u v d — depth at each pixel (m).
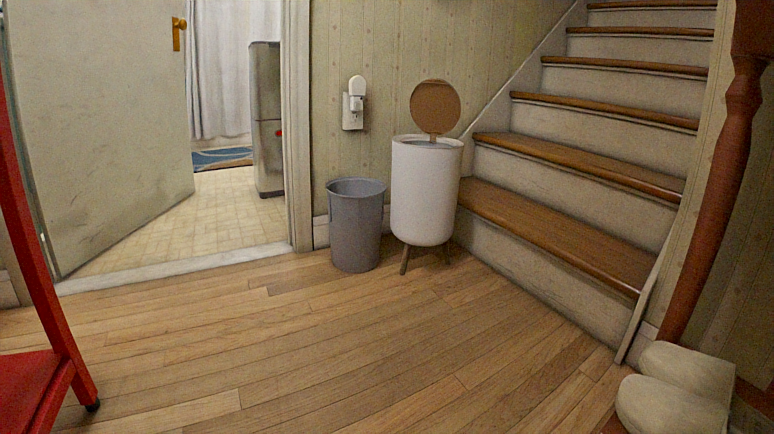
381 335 0.778
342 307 0.872
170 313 0.771
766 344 0.387
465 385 0.637
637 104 1.128
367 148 1.168
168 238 1.162
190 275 0.947
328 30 0.966
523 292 0.958
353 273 1.035
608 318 0.714
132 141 1.138
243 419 0.529
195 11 2.421
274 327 0.776
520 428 0.533
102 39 0.908
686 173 0.830
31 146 0.682
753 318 0.412
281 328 0.775
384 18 1.048
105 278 0.859
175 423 0.493
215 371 0.623
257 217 1.409
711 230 0.406
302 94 0.972
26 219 0.353
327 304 0.879
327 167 1.108
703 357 0.357
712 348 0.483
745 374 0.419
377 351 0.726
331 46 0.987
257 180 1.638
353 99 1.026
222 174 2.034
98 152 0.959
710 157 0.475
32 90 0.664
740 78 0.341
